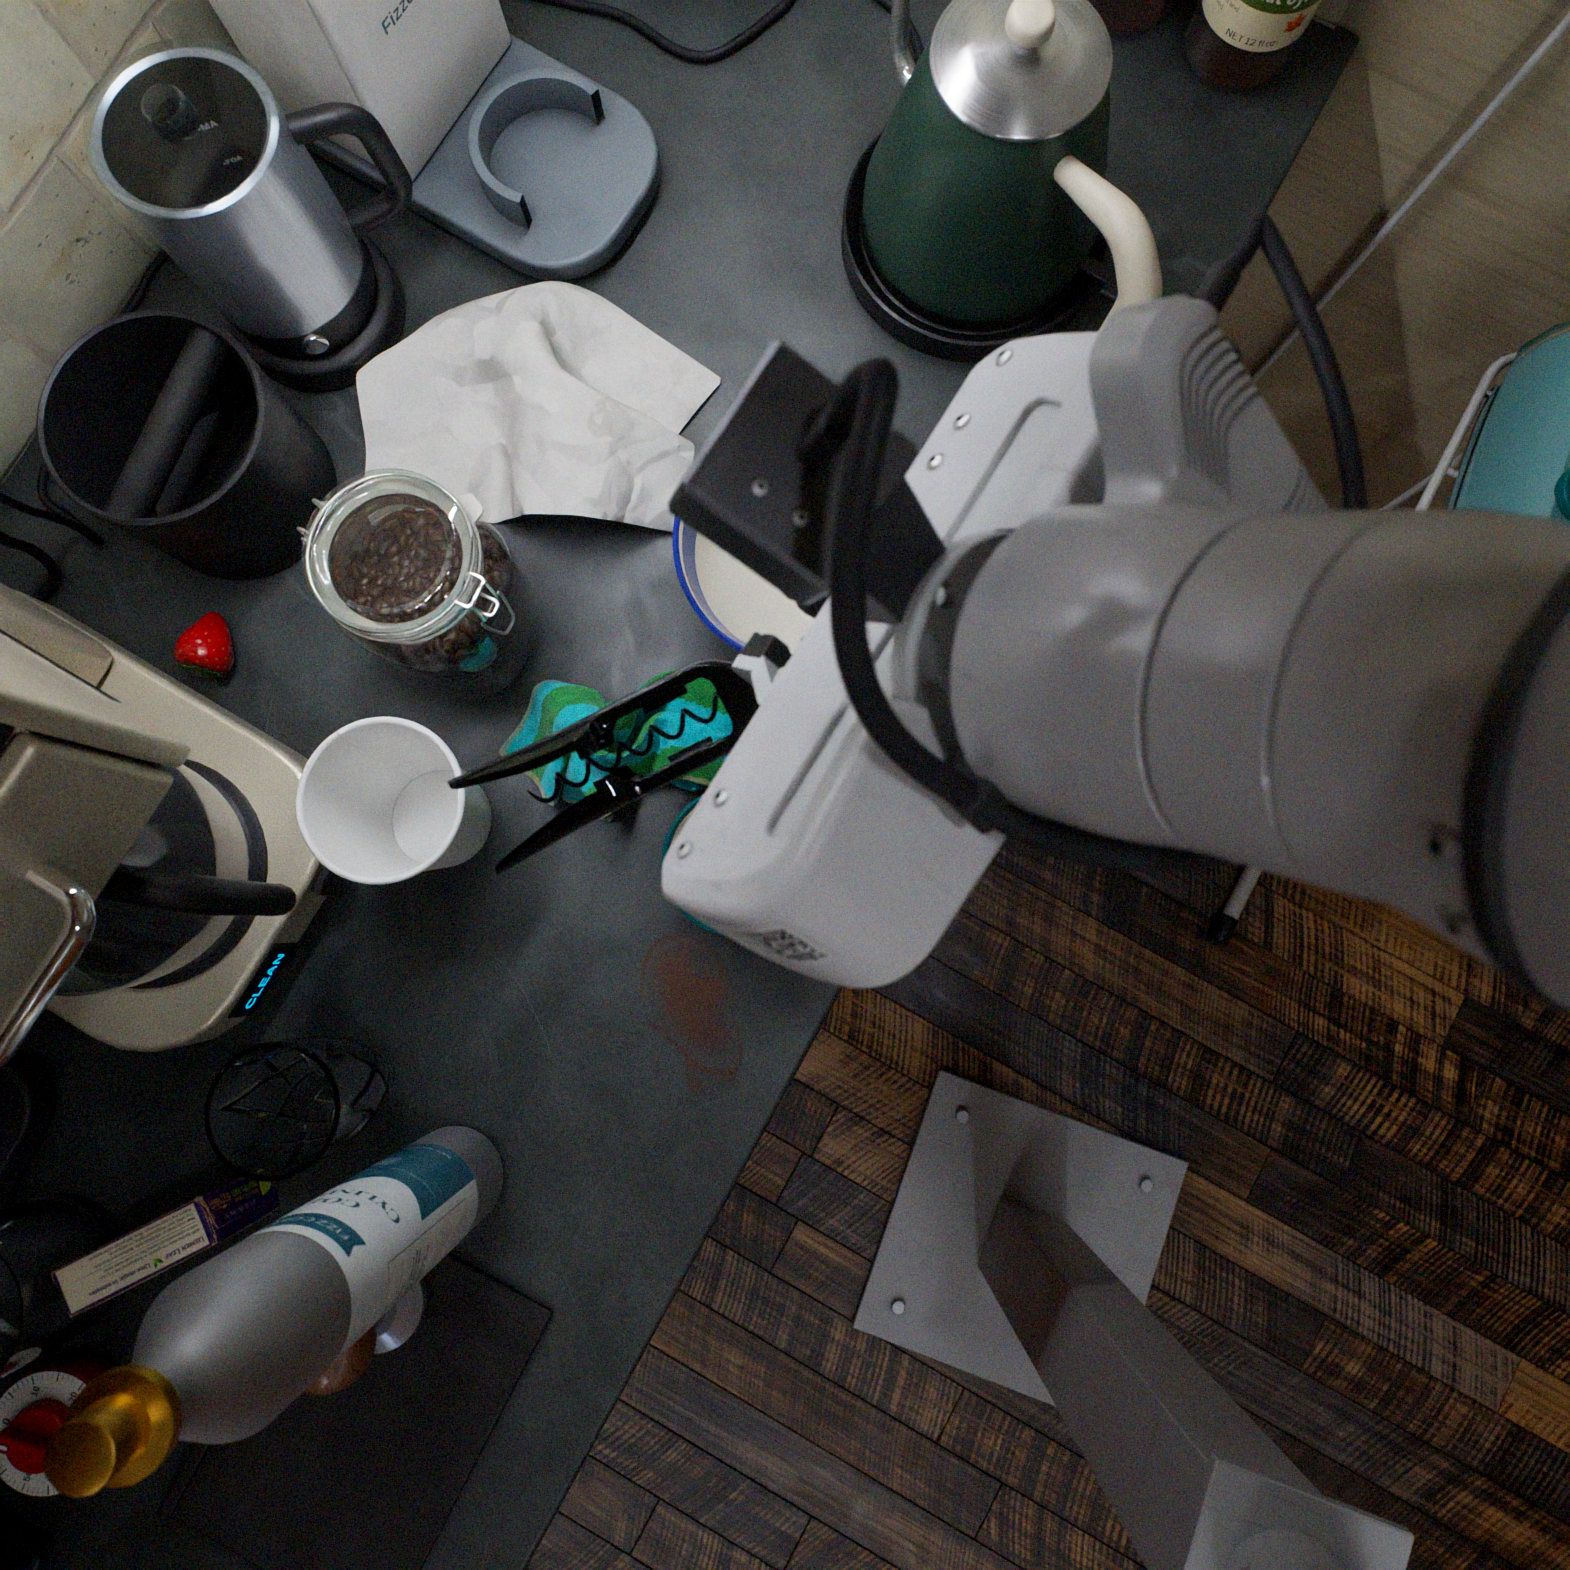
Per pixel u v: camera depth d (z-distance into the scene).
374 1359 0.623
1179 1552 0.754
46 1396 0.600
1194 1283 1.501
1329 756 0.168
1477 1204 1.514
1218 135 0.729
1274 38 0.685
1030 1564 1.454
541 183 0.699
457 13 0.652
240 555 0.651
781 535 0.239
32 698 0.354
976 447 0.305
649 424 0.666
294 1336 0.371
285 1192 0.640
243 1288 0.369
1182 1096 1.534
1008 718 0.226
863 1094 1.536
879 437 0.199
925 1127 1.517
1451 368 0.965
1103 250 0.695
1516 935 0.151
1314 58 0.736
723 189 0.725
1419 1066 1.539
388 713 0.678
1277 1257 1.505
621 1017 0.653
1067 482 0.269
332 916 0.661
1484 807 0.143
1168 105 0.732
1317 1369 1.486
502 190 0.670
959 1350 1.478
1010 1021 1.549
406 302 0.714
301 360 0.682
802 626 0.673
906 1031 1.547
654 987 0.655
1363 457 1.133
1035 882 1.575
